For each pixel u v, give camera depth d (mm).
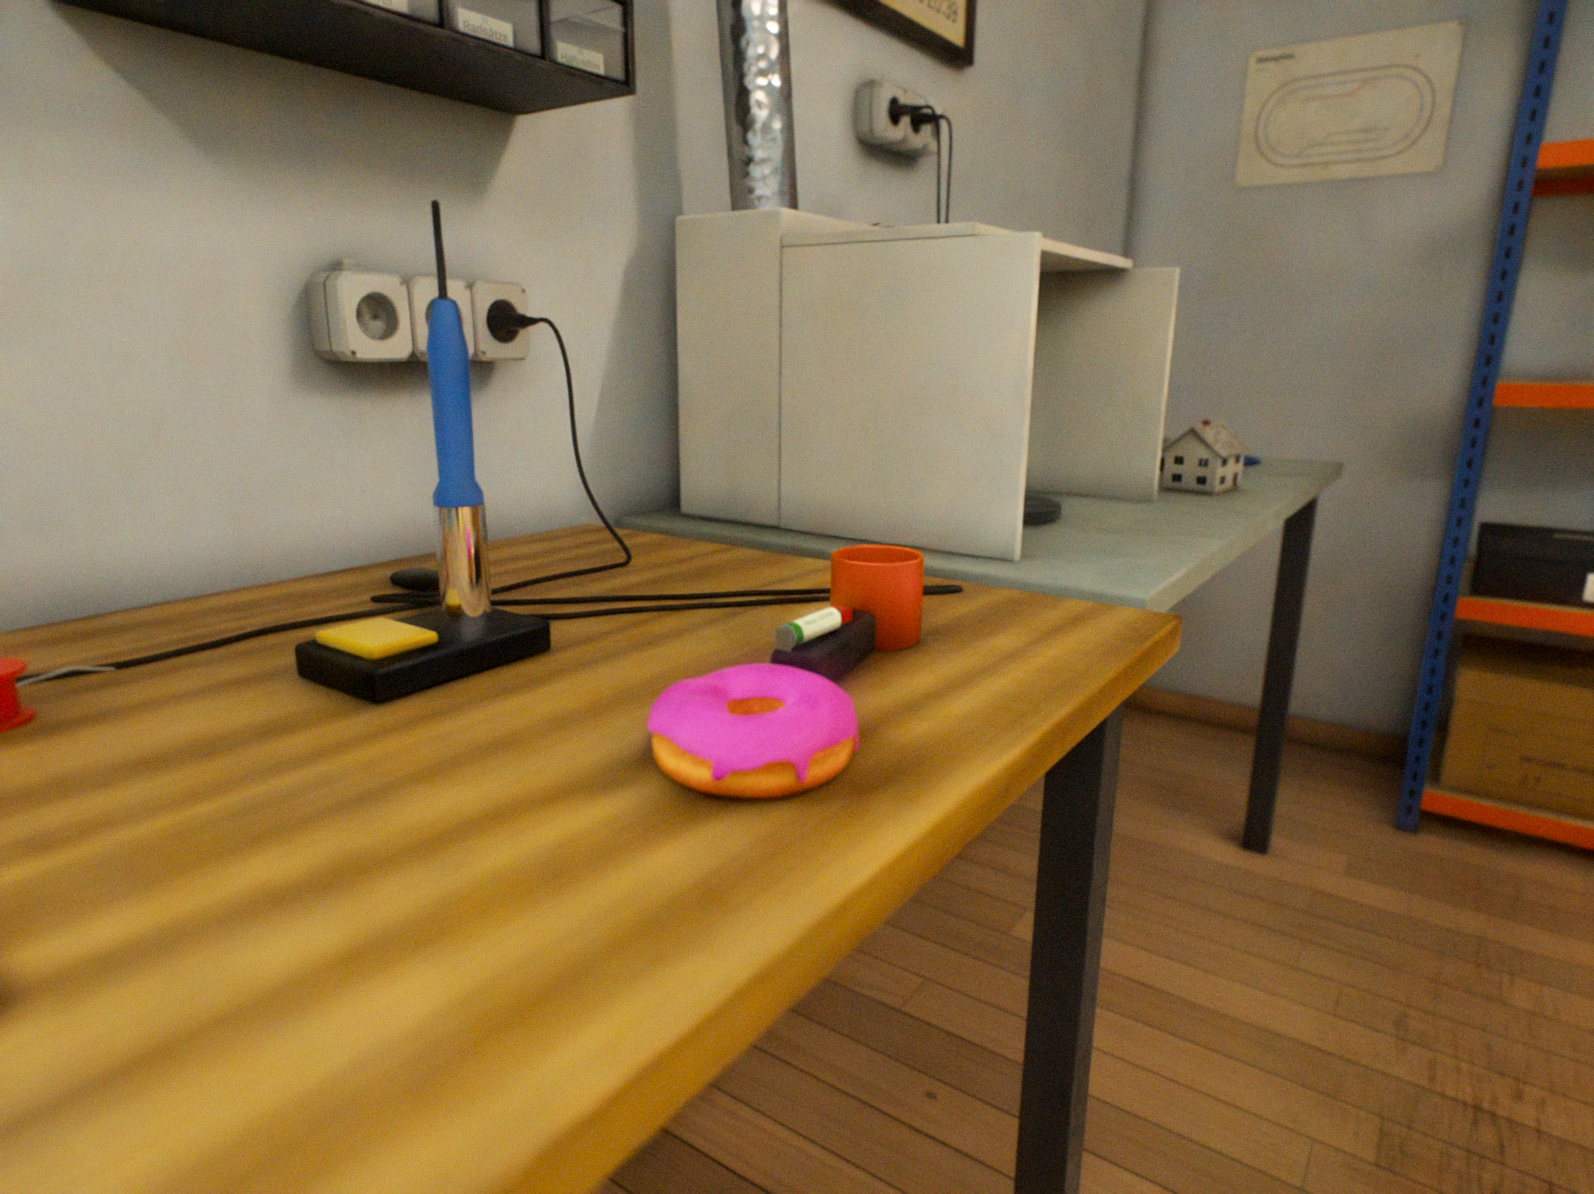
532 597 794
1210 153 2407
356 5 678
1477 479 1876
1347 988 1557
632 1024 297
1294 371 2392
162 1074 276
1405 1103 1323
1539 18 1704
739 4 1032
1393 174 2204
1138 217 2529
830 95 1412
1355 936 1695
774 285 1039
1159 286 1258
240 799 441
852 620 626
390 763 479
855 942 382
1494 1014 1502
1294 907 1780
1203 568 978
